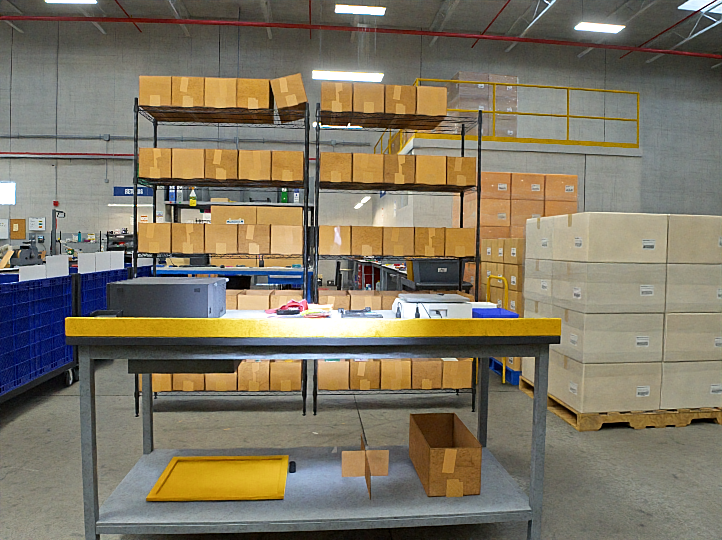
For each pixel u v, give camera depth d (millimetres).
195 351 1768
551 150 9000
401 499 1994
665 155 16025
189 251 3445
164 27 14379
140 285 1918
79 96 14231
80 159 14309
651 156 15978
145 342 1719
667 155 16032
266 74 14717
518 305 4413
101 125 14326
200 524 1797
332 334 1780
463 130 4010
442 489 2011
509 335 1843
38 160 14194
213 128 14637
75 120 14249
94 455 1764
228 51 14584
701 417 3369
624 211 9215
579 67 15624
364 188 3828
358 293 4002
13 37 13975
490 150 8923
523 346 1884
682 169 16103
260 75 14702
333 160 3517
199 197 6737
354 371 3600
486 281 5207
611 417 3302
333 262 15136
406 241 3591
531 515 1916
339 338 1783
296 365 3551
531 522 1920
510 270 4561
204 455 2380
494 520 1902
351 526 1849
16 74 14030
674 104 15987
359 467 2192
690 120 16064
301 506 1927
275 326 1760
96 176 14373
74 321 1693
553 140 9048
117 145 14394
